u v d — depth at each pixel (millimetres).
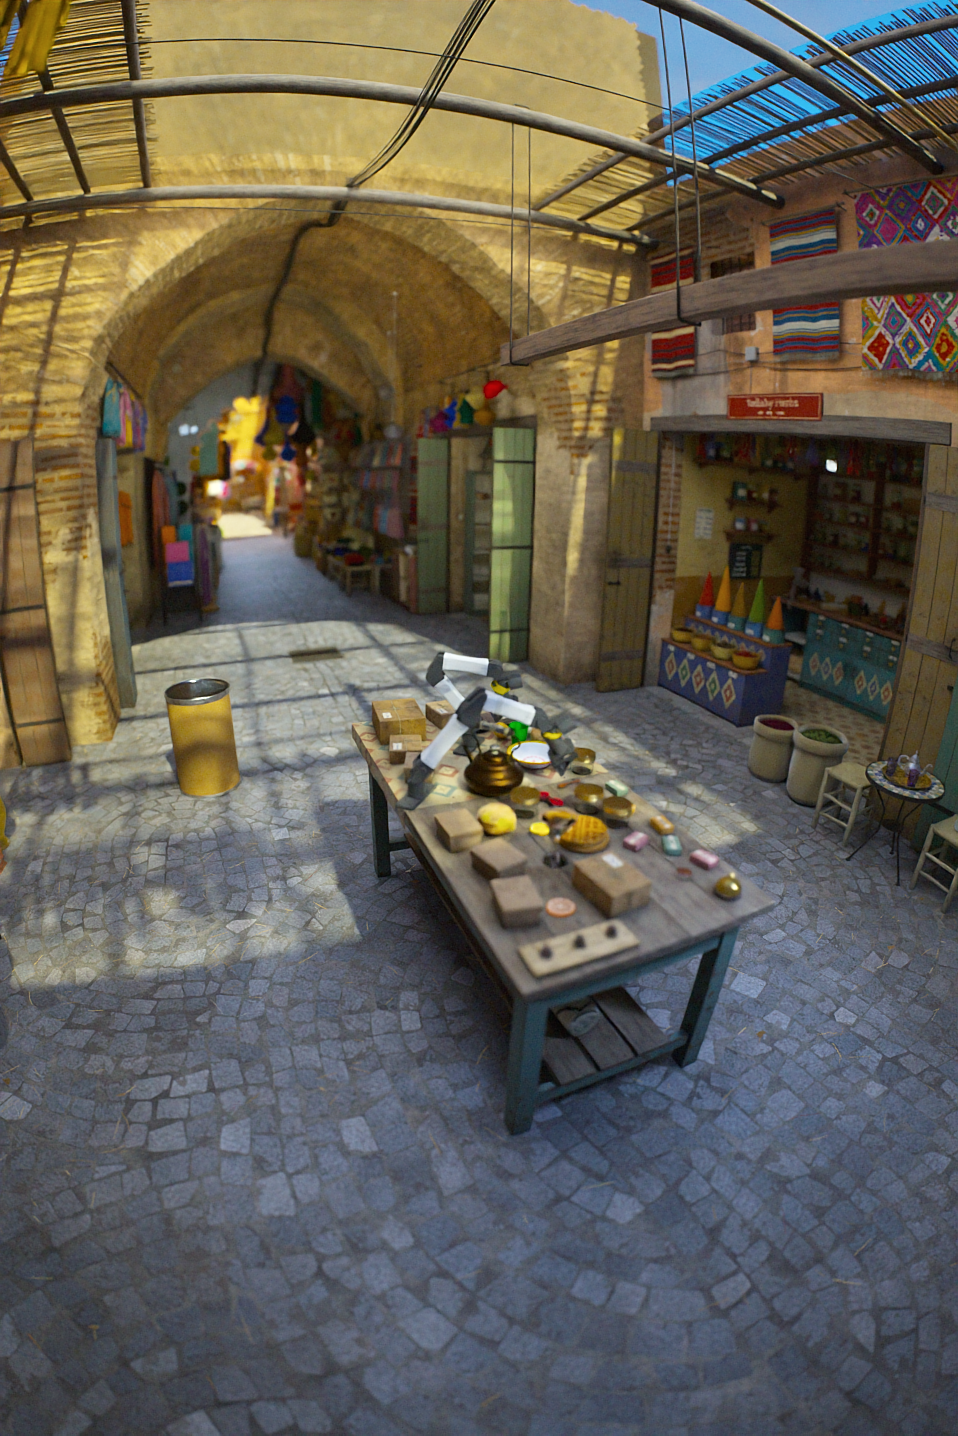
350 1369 1014
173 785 4000
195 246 3683
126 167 2934
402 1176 1641
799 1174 1536
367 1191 1580
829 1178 1496
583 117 4146
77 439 3824
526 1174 1656
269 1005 2315
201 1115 1778
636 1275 1293
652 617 5809
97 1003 2180
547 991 1472
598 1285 1274
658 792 4067
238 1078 1952
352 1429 838
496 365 6509
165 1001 2258
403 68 3498
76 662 4335
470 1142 1775
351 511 11761
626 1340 1096
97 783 3957
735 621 5394
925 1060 1868
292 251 6581
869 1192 1405
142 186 3253
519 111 2564
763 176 3117
